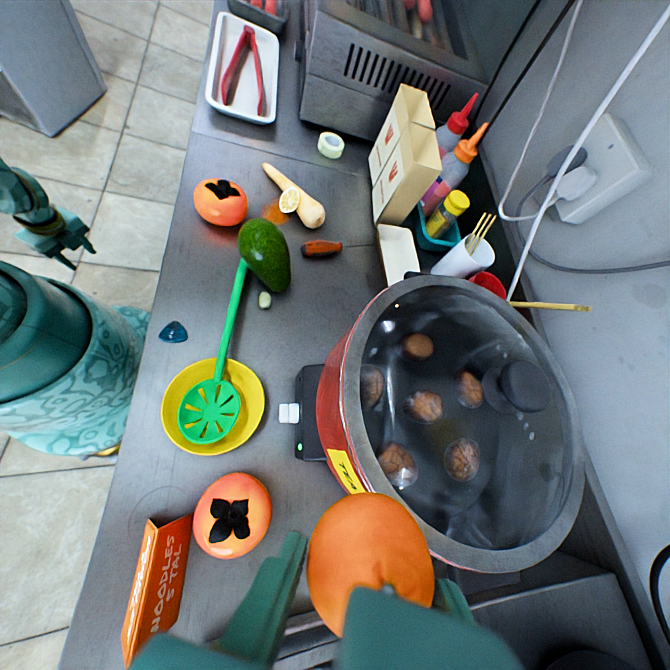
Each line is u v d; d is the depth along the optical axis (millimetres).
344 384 230
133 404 335
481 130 478
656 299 346
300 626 294
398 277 542
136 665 56
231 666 59
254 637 79
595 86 432
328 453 288
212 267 430
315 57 506
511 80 576
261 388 366
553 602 308
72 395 617
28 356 509
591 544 368
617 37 416
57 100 1293
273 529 333
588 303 410
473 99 504
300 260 486
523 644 284
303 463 370
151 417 336
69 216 647
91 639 265
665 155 353
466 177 632
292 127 605
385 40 495
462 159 510
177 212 445
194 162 491
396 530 123
